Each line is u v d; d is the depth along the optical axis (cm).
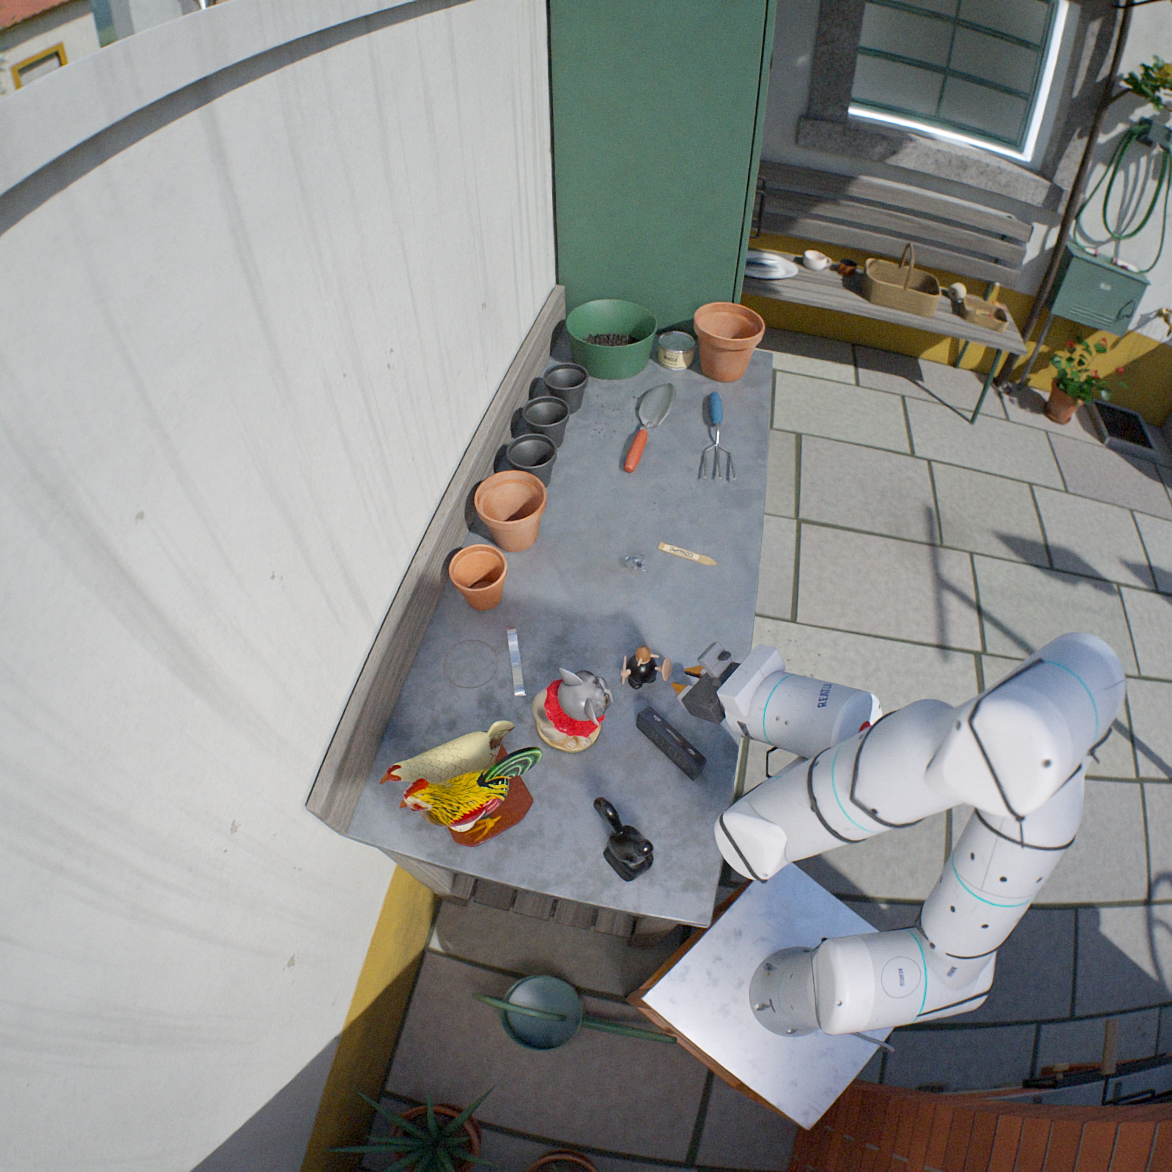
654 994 90.8
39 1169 25.6
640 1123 120.4
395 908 127.0
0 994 30.5
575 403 151.4
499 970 146.7
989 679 196.1
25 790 37.7
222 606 64.1
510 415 145.5
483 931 152.9
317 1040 91.9
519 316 148.1
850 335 311.6
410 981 141.6
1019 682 42.3
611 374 160.6
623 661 114.2
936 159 225.7
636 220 152.0
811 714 74.4
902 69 228.7
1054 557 228.1
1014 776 39.5
